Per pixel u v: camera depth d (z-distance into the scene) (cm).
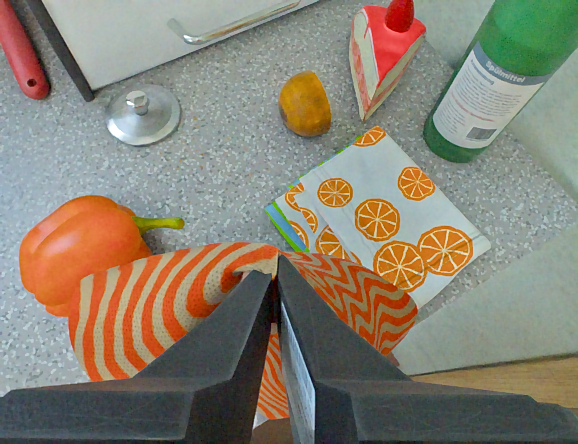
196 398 5.1
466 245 32.1
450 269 31.8
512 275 53.1
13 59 39.5
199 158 38.0
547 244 45.4
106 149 38.0
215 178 37.2
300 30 44.1
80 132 38.6
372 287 28.4
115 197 36.2
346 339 8.2
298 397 8.6
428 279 32.1
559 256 44.7
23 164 37.2
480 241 32.1
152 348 13.8
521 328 56.6
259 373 10.3
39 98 39.4
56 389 5.1
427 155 38.8
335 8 45.5
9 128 38.5
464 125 33.7
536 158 41.4
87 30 35.2
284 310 9.9
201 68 41.8
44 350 31.3
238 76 41.6
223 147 38.5
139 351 14.2
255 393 10.0
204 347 7.9
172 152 38.1
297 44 43.4
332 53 43.1
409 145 39.1
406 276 32.5
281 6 38.3
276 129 39.4
